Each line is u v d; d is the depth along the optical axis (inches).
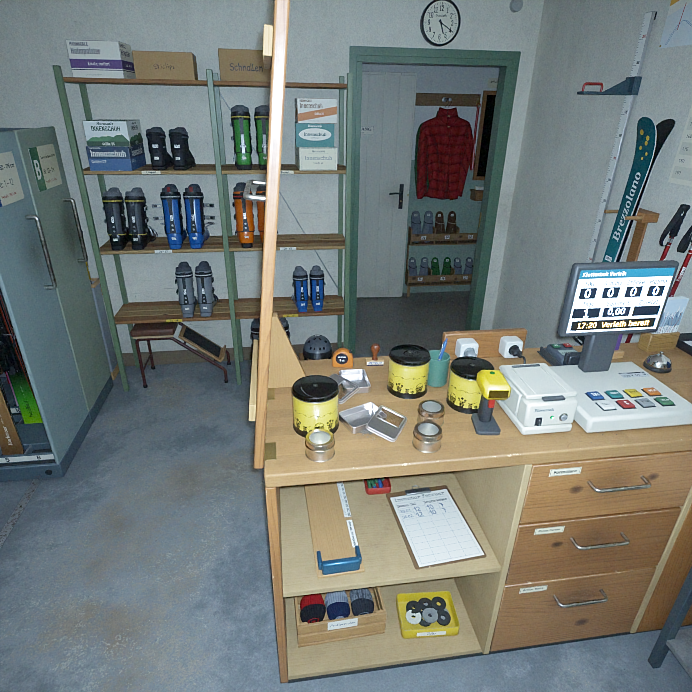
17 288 84.22
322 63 114.84
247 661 67.09
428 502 66.13
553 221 116.56
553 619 62.96
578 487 52.77
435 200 185.41
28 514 90.27
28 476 96.72
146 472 100.99
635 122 88.88
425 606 68.41
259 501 94.11
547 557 57.25
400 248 186.02
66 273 104.18
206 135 117.98
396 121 166.25
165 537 85.98
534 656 68.29
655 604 64.76
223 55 101.02
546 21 115.21
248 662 66.97
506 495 54.85
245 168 110.25
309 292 139.46
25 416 105.78
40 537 85.57
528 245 128.63
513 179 133.59
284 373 59.31
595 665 67.31
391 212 179.74
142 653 67.84
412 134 169.24
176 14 106.71
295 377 59.77
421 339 160.68
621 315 56.41
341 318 143.07
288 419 54.04
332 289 140.07
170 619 72.37
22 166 88.04
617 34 92.28
